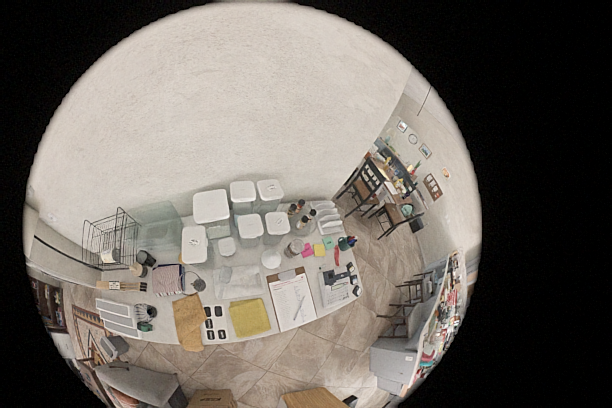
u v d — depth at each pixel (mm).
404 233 1902
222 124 387
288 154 566
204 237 545
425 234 1627
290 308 634
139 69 102
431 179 1187
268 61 194
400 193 1251
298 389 793
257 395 759
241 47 143
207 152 482
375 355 819
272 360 1004
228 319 593
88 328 644
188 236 542
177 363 868
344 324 1183
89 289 957
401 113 617
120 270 609
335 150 557
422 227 1629
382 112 295
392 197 1169
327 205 880
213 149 476
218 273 684
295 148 537
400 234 1870
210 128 390
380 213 1969
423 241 1695
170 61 129
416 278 1439
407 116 541
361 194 1490
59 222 334
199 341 506
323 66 187
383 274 1480
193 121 347
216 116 353
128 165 391
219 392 717
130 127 263
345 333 1128
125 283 536
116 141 274
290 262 748
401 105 1071
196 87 240
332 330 1158
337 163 646
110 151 291
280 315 615
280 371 936
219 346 1044
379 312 1217
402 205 2331
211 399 582
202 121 357
